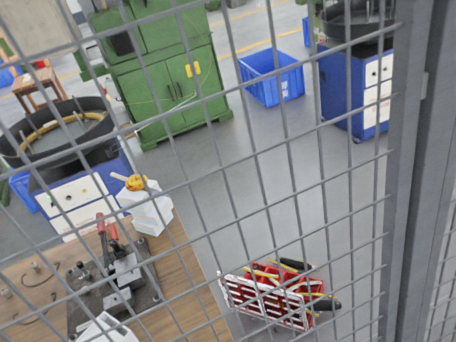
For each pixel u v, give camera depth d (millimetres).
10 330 974
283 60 3494
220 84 3139
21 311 1016
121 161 1956
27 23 2611
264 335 1637
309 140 2761
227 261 2013
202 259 2065
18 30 2638
